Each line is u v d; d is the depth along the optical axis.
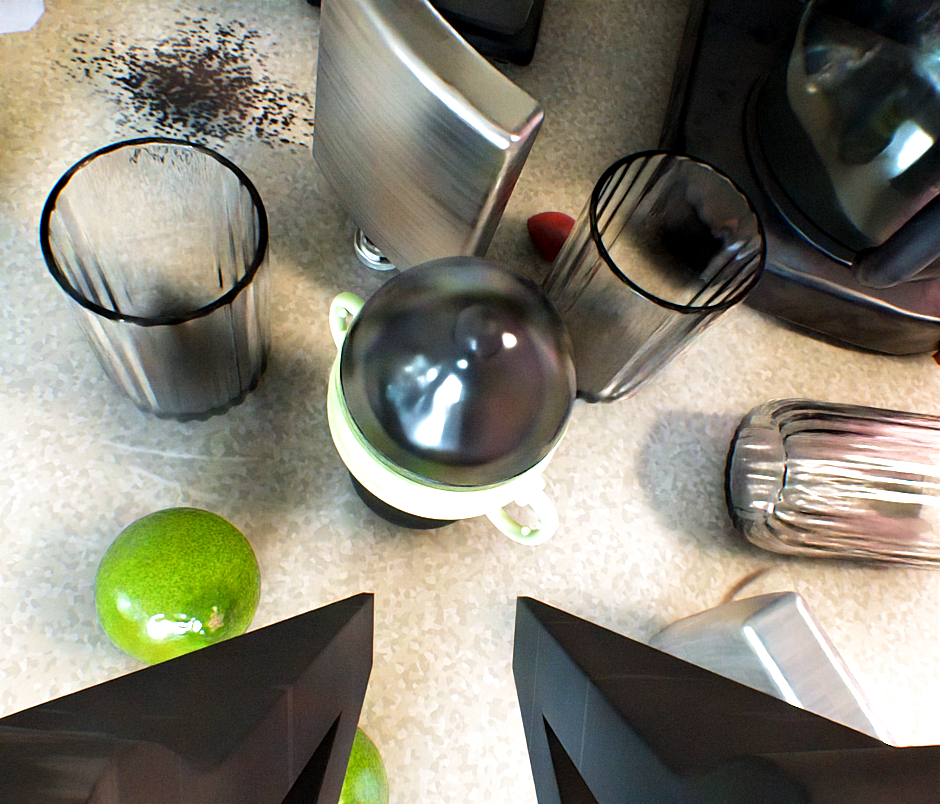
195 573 0.261
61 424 0.325
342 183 0.345
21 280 0.342
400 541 0.335
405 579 0.330
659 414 0.377
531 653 0.099
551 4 0.452
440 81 0.256
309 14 0.418
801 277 0.369
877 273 0.310
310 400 0.348
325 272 0.370
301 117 0.396
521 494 0.261
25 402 0.325
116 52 0.389
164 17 0.401
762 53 0.411
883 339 0.391
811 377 0.400
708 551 0.359
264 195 0.377
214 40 0.402
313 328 0.359
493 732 0.316
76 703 0.063
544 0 0.432
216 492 0.327
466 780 0.308
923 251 0.290
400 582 0.329
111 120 0.376
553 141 0.420
